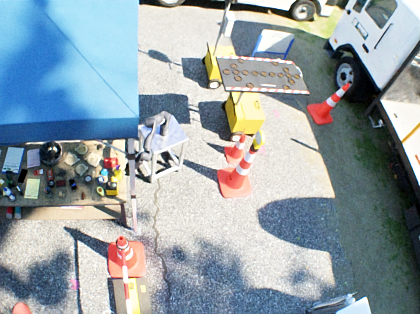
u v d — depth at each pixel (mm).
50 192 2661
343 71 5184
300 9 6365
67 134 1628
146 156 2518
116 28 1887
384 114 4040
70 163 2858
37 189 2644
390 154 4951
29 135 1563
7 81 1451
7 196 2430
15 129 1487
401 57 3654
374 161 4754
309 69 5664
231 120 4231
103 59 1665
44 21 1516
